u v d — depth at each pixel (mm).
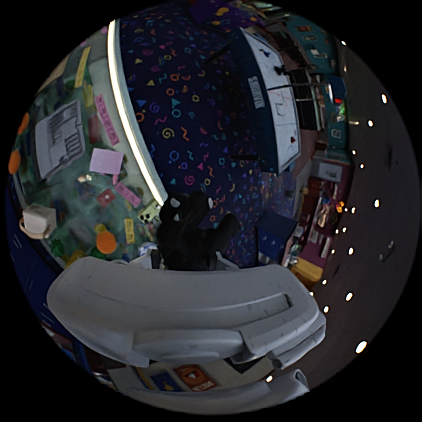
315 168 5795
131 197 363
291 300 61
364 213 1880
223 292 72
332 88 347
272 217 2912
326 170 5243
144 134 1016
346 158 4316
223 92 1364
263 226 2767
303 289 69
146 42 429
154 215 412
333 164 4676
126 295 52
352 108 2320
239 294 71
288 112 1187
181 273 86
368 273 775
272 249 2752
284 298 66
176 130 1207
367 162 1826
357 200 2799
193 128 1319
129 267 78
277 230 2537
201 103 1253
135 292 57
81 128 186
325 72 2681
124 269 73
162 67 772
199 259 147
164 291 65
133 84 708
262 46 577
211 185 1744
